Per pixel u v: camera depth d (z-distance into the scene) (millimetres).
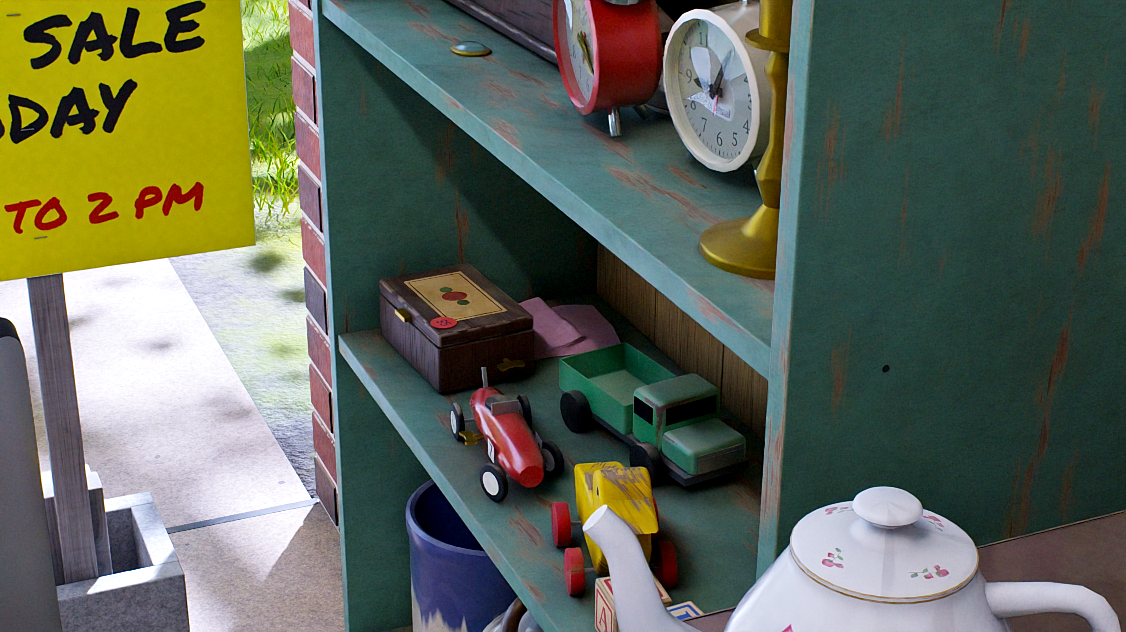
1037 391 952
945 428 934
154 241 1705
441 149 1714
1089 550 869
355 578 1869
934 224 877
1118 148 908
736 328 928
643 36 1176
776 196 998
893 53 826
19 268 1660
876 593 638
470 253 1773
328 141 1663
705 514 1426
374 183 1699
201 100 1666
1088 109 889
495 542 1383
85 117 1627
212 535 2281
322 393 2236
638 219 1070
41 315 1692
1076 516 1004
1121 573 849
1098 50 877
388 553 1874
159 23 1619
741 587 1326
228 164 1703
